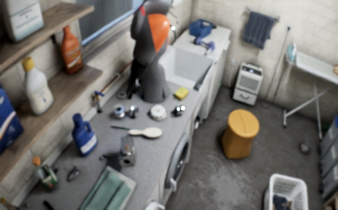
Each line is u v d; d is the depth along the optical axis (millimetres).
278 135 2489
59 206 884
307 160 2199
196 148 2316
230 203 1849
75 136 1015
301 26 2183
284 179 1774
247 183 2007
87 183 1005
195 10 2733
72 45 904
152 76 1378
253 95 2732
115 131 1279
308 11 2047
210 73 1971
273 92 2841
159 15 818
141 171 1093
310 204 1781
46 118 748
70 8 789
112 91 1509
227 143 2189
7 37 606
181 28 2576
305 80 2504
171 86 1633
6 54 517
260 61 2695
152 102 1474
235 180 2033
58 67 975
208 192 1933
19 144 639
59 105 808
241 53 2767
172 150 1208
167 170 1519
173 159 1467
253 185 1988
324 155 2164
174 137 1278
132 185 1007
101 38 1314
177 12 2303
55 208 872
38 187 934
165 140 1257
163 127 1331
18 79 751
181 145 1529
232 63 2904
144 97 1481
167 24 814
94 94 1288
